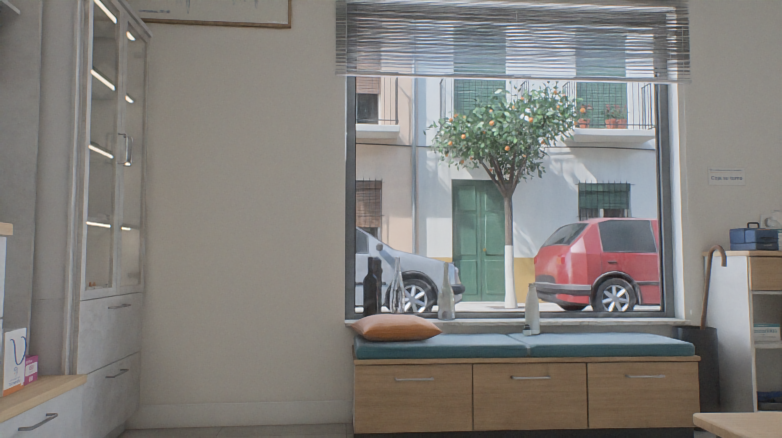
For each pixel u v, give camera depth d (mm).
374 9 3109
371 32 3087
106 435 2638
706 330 2888
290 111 3066
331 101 3088
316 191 3050
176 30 3044
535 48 3157
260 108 3054
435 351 2582
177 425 2905
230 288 2981
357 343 2660
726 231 3224
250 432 2819
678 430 2714
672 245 3288
